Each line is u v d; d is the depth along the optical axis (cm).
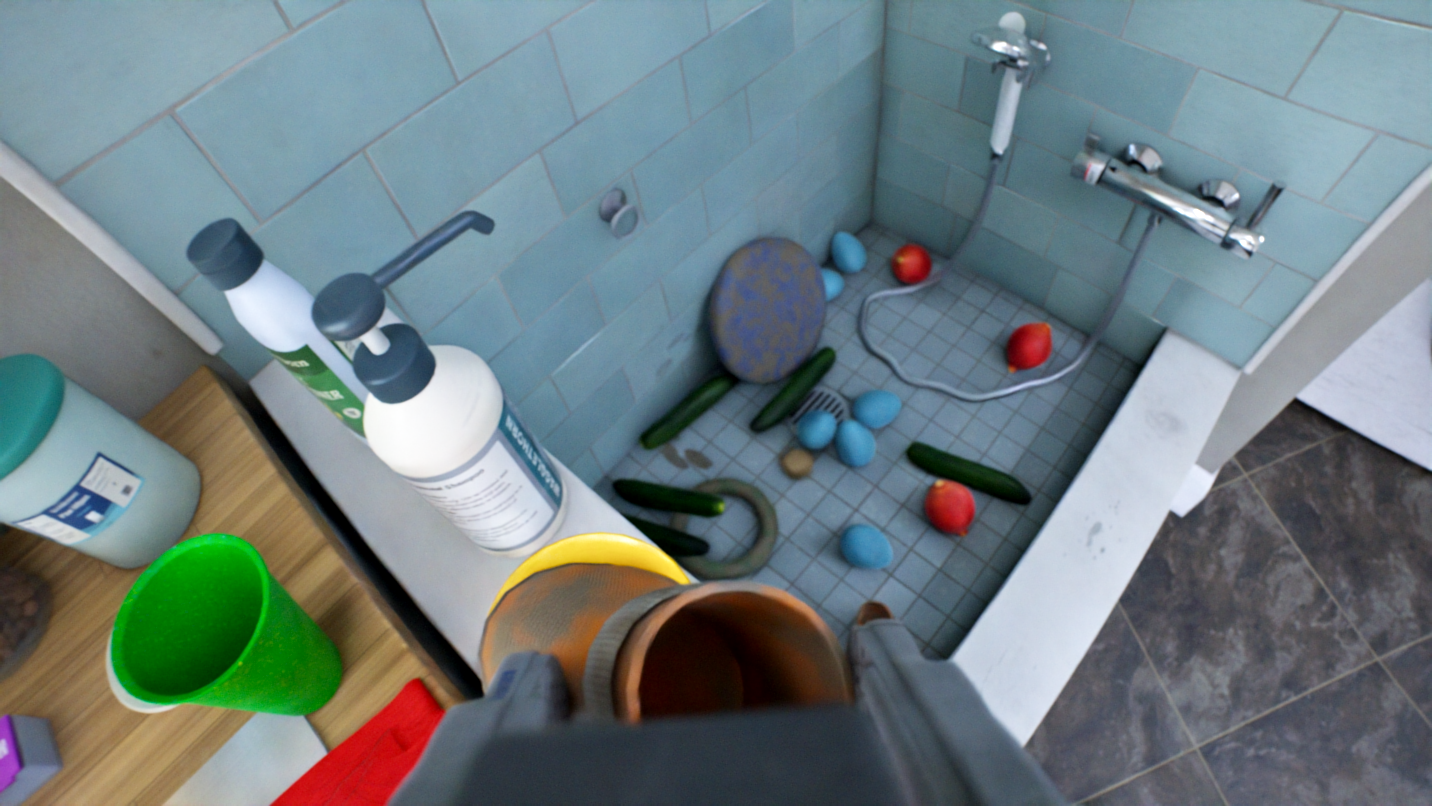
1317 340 82.0
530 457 38.1
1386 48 56.9
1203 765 101.5
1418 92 57.4
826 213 116.6
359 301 26.4
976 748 8.9
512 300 74.0
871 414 104.2
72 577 42.2
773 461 107.8
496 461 34.9
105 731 36.2
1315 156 67.1
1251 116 69.2
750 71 81.0
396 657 36.9
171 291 45.5
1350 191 66.9
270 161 46.1
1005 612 81.0
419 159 55.7
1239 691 106.4
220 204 45.0
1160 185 78.4
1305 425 129.4
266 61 41.9
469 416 32.3
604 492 108.7
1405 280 69.4
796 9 80.1
